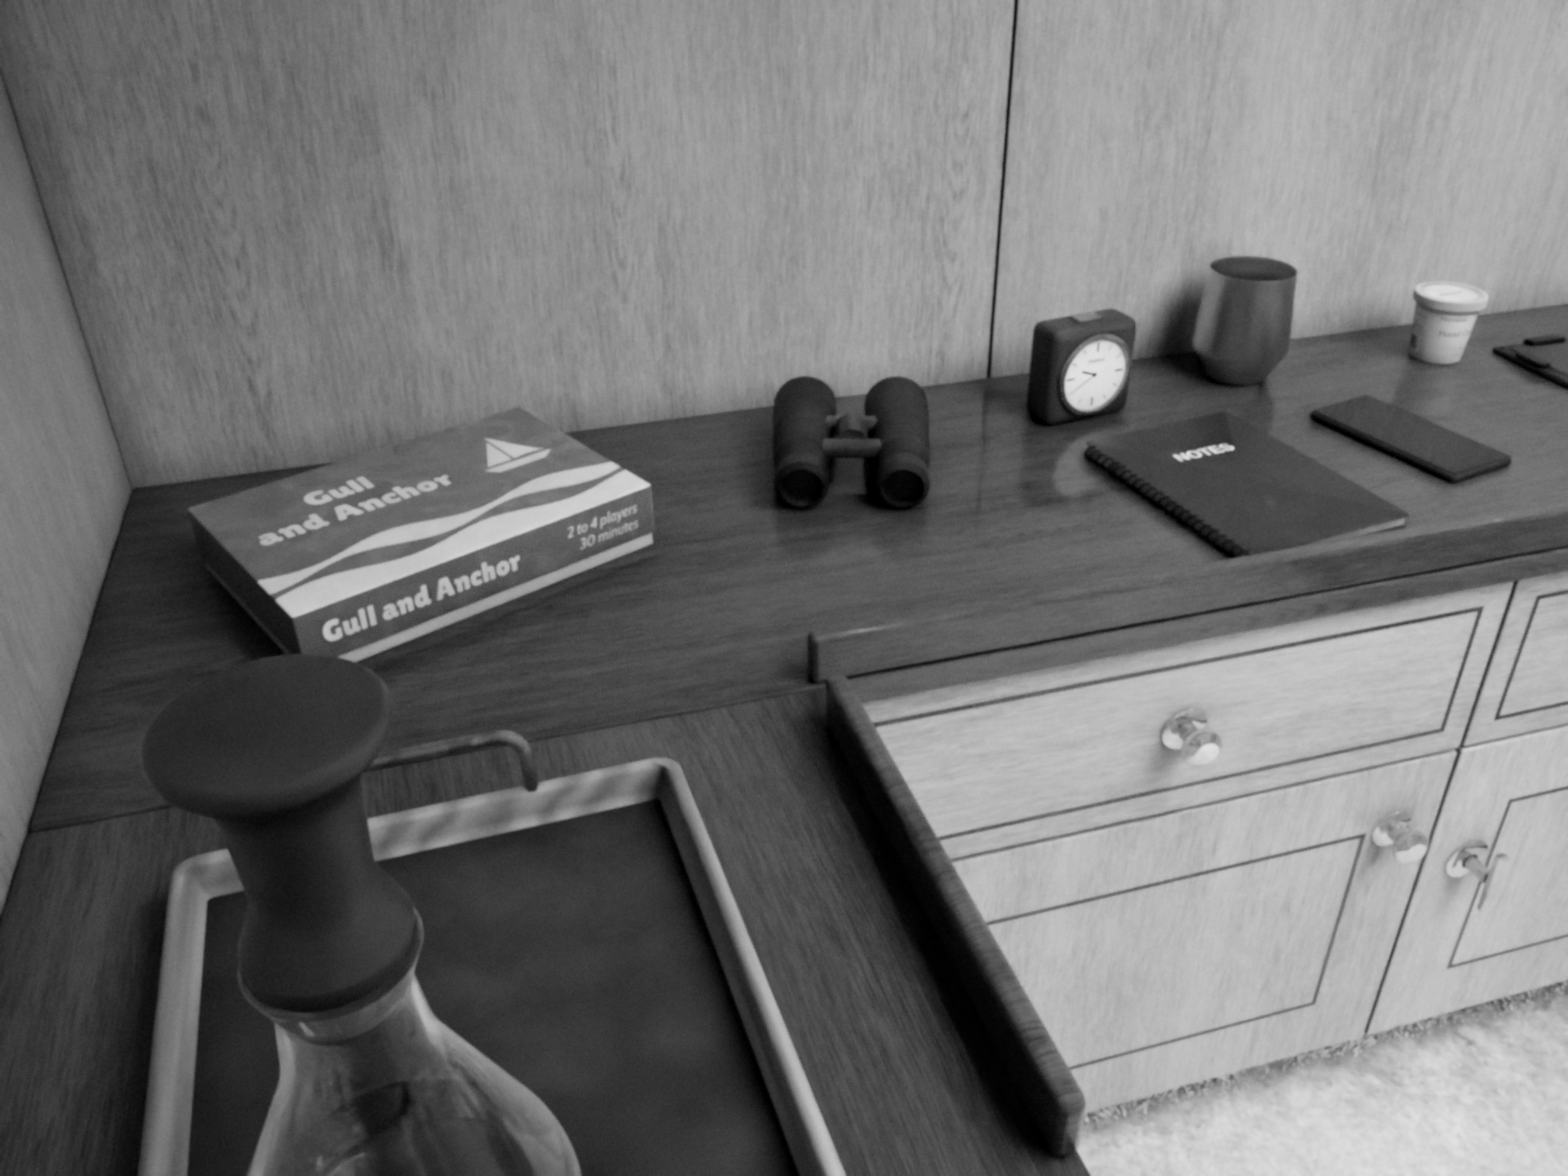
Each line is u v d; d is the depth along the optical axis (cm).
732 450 110.4
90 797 73.0
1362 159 123.2
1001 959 57.6
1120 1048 112.9
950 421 114.9
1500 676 101.7
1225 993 113.2
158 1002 57.1
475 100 98.6
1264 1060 120.5
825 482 99.4
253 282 100.7
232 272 99.9
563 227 105.3
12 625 74.2
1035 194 115.5
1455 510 99.8
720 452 110.1
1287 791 101.4
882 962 62.0
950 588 90.9
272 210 98.5
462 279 105.1
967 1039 58.1
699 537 97.6
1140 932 105.3
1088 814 96.2
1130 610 85.5
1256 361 118.0
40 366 87.3
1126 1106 126.7
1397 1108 126.2
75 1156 53.7
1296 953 113.1
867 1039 58.2
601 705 79.8
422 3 94.2
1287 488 100.7
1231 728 95.9
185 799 31.0
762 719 78.4
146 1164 50.2
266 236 99.3
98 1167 53.2
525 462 97.5
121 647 85.9
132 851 69.2
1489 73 122.3
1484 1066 130.2
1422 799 106.9
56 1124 55.0
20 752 72.2
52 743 77.6
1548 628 100.3
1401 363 125.2
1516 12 119.9
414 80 96.7
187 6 90.3
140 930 64.3
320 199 99.0
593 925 63.2
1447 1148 122.4
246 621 88.4
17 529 77.6
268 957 35.3
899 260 115.0
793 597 90.2
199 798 30.9
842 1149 53.5
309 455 108.9
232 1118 54.2
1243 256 121.1
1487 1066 130.2
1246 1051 118.9
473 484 94.5
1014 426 113.9
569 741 76.8
